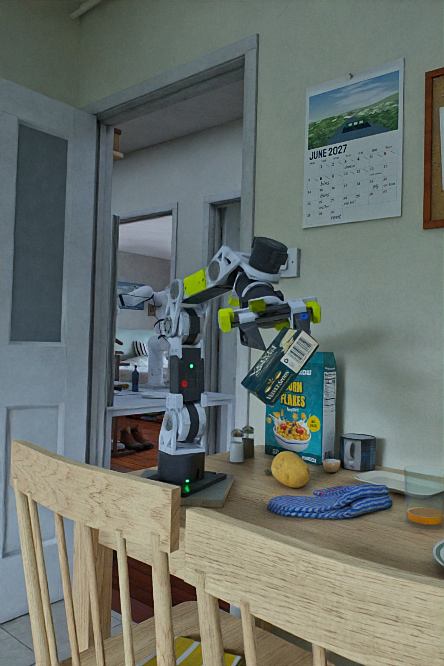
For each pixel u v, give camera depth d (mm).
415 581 442
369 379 1482
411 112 1430
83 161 2269
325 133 1589
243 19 1814
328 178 1577
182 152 4009
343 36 1568
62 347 2199
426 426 1378
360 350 1502
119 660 1041
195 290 1070
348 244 1536
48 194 2159
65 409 2212
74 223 2238
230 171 3703
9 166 2014
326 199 1578
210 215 3811
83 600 1136
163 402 2779
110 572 1166
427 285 1388
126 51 2210
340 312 1545
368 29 1517
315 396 1439
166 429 1132
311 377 1450
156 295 3571
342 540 891
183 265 3962
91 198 2303
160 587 707
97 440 2390
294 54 1676
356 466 1370
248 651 549
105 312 2418
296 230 1650
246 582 549
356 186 1518
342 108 1556
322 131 1596
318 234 1600
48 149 2157
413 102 1427
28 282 2095
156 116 3667
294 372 758
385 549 856
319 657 497
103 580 1152
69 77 2398
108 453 2535
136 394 3092
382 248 1470
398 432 1424
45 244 2151
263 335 1717
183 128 3867
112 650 1074
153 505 709
